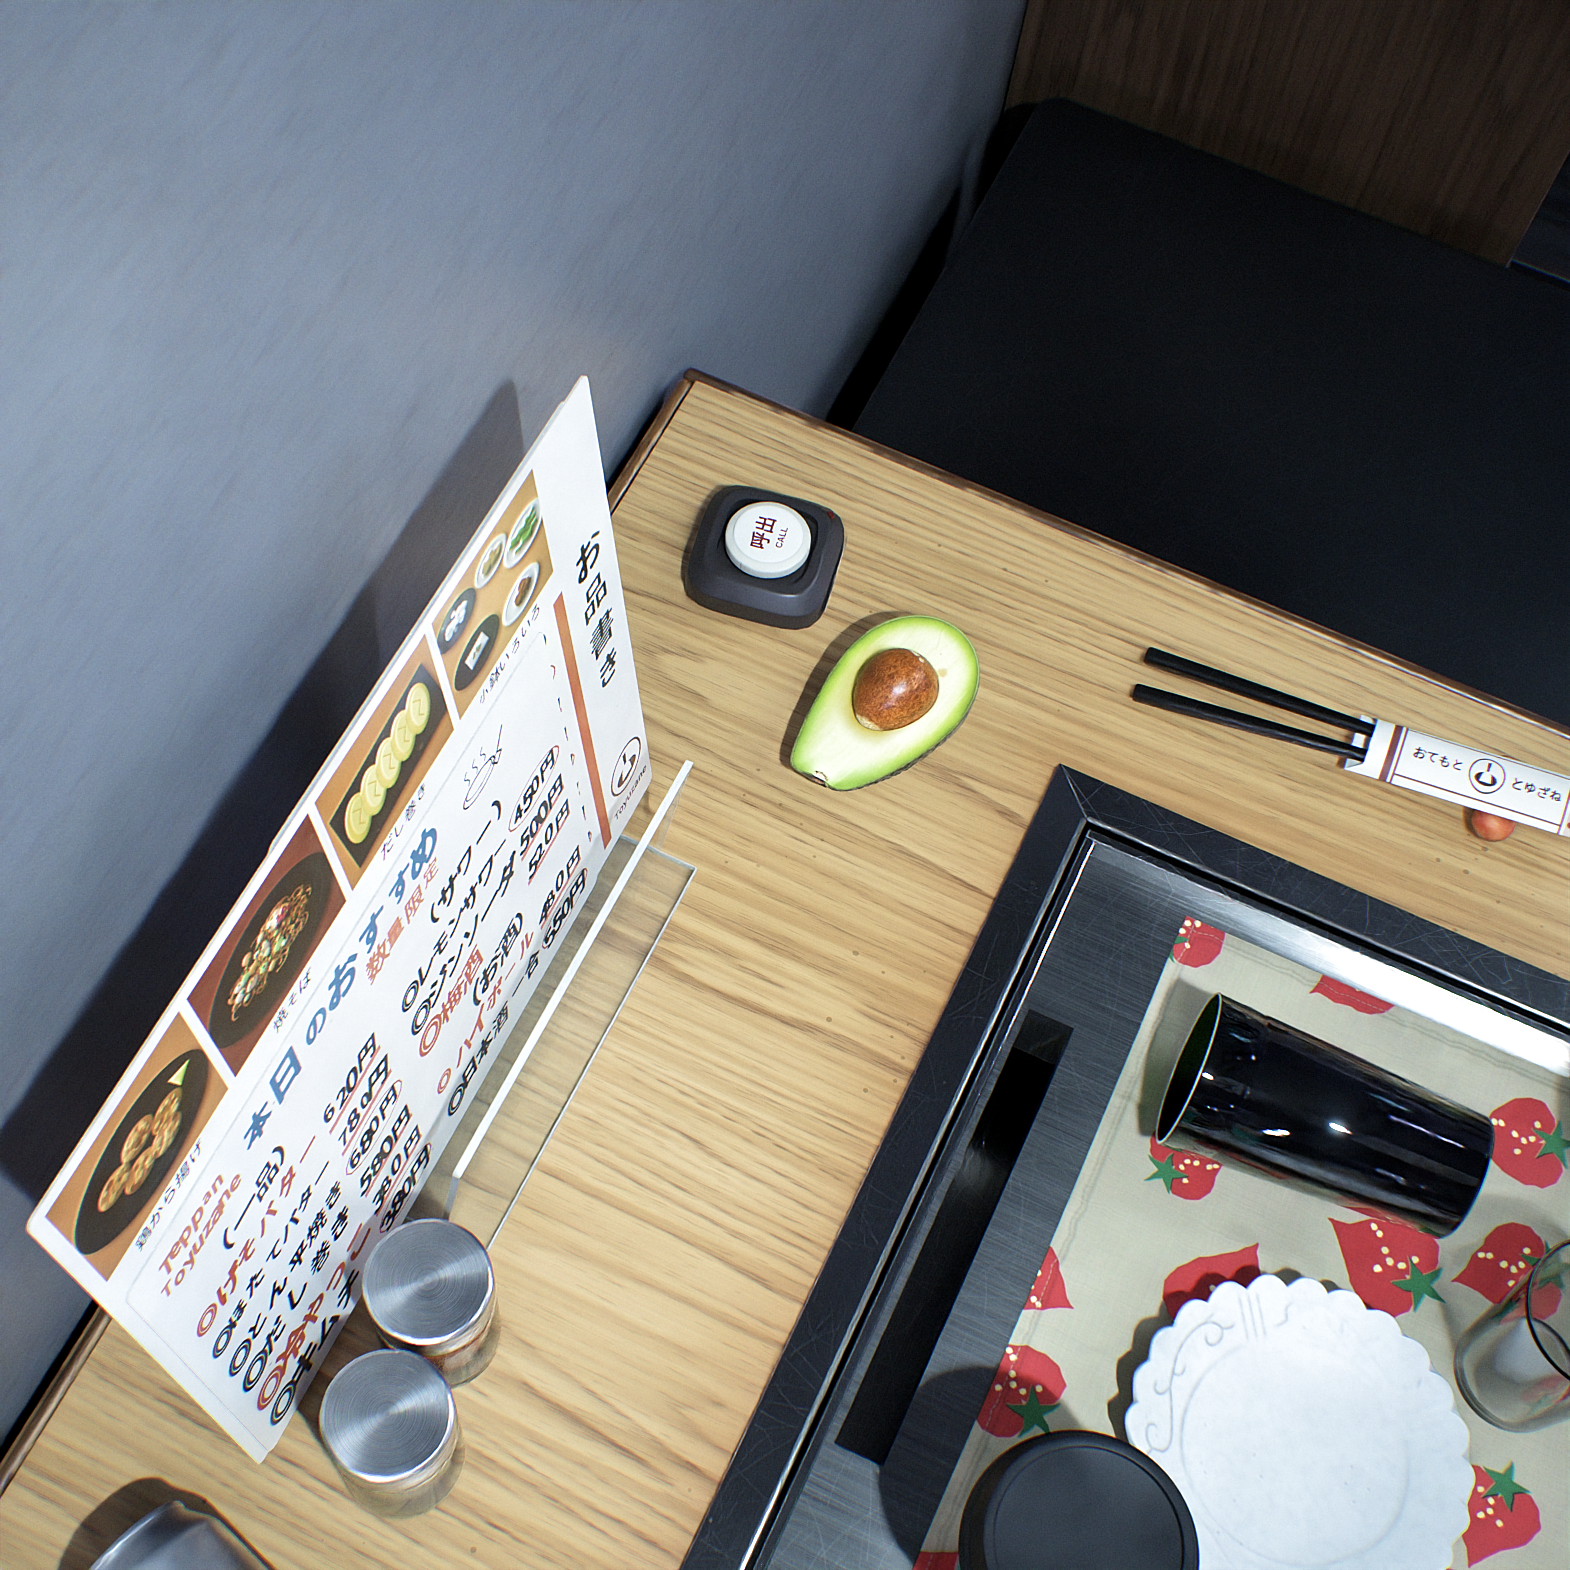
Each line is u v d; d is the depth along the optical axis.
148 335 0.659
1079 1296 0.997
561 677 0.915
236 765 0.868
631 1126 1.005
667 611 1.131
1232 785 1.108
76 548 0.673
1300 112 1.704
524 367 0.988
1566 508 1.538
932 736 1.068
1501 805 1.084
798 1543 0.941
